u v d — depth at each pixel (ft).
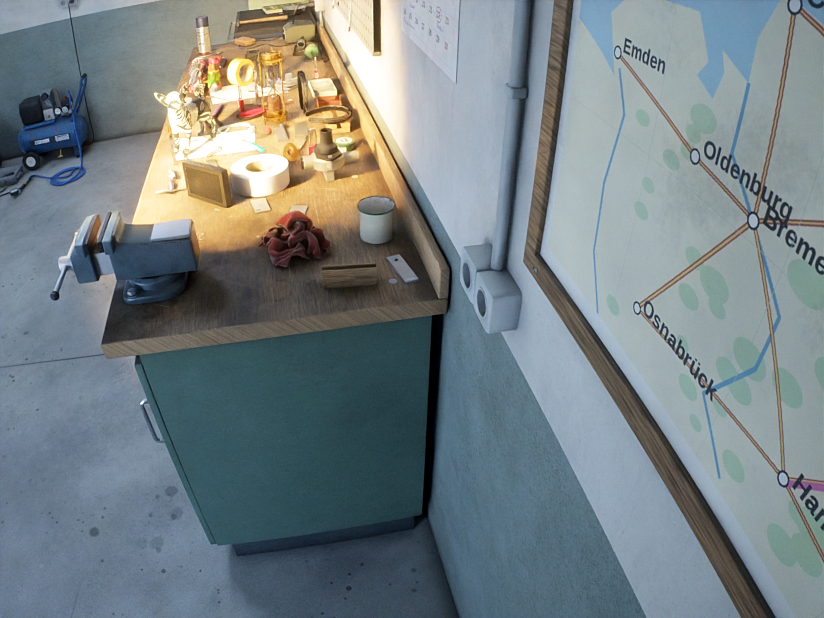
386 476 5.092
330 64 8.334
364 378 4.313
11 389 7.089
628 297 1.785
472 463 3.959
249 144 5.923
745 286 1.255
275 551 5.548
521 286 2.726
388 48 4.822
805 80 0.964
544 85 2.184
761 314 1.210
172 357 3.810
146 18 12.476
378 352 4.191
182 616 4.895
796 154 1.033
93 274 3.802
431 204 4.144
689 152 1.386
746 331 1.267
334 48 8.232
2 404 6.858
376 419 4.609
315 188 5.177
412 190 4.666
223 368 3.964
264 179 4.975
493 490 3.550
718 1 1.151
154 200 5.046
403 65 4.384
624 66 1.595
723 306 1.343
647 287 1.673
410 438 4.844
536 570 2.932
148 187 5.254
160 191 5.091
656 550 1.775
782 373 1.155
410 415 4.670
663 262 1.576
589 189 1.931
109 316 3.761
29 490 5.844
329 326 3.869
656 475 1.761
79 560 5.233
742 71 1.137
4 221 10.787
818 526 1.041
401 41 4.337
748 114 1.150
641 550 1.872
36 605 4.740
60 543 5.359
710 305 1.394
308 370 4.146
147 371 3.831
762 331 1.211
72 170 12.409
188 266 3.948
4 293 8.812
